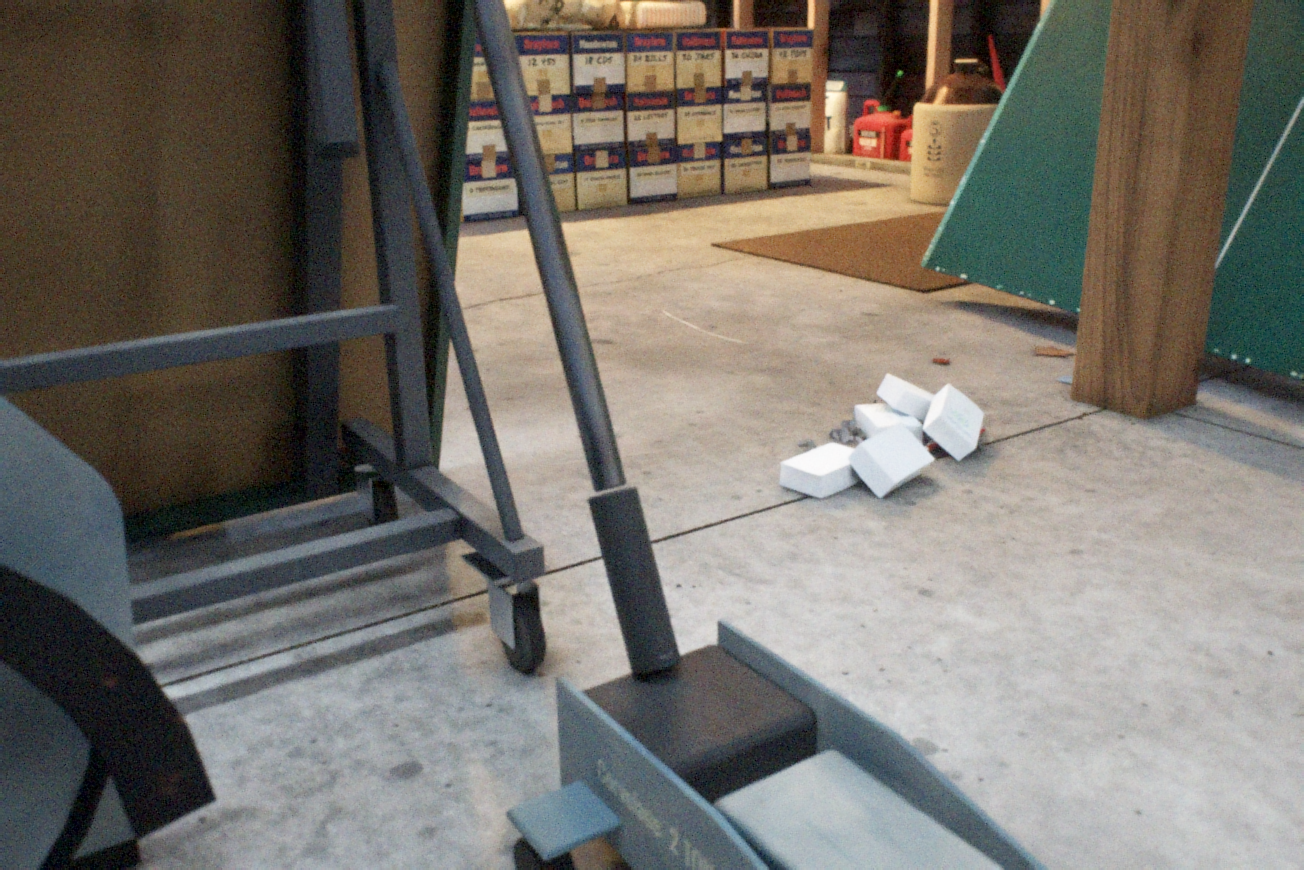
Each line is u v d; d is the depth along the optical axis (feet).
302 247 4.159
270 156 4.016
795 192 14.386
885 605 4.049
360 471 4.577
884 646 3.780
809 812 2.401
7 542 2.455
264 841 2.913
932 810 2.480
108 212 3.828
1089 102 7.631
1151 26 5.434
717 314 8.257
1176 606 4.002
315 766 3.211
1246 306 6.097
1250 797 3.007
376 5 3.634
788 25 20.046
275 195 4.111
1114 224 5.807
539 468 5.389
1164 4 5.359
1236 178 6.422
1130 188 5.693
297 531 4.748
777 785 2.489
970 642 3.795
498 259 10.437
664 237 11.397
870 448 4.978
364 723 3.409
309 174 3.955
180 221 3.979
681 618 3.986
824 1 16.952
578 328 2.887
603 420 2.881
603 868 2.798
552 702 3.499
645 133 13.463
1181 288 5.756
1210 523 4.661
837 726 2.705
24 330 3.908
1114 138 5.712
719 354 7.234
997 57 16.518
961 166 12.848
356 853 2.865
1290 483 5.048
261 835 2.935
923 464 5.097
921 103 13.067
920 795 2.504
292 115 3.956
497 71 2.907
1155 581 4.185
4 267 3.750
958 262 8.236
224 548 4.602
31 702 2.571
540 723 3.393
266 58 3.810
